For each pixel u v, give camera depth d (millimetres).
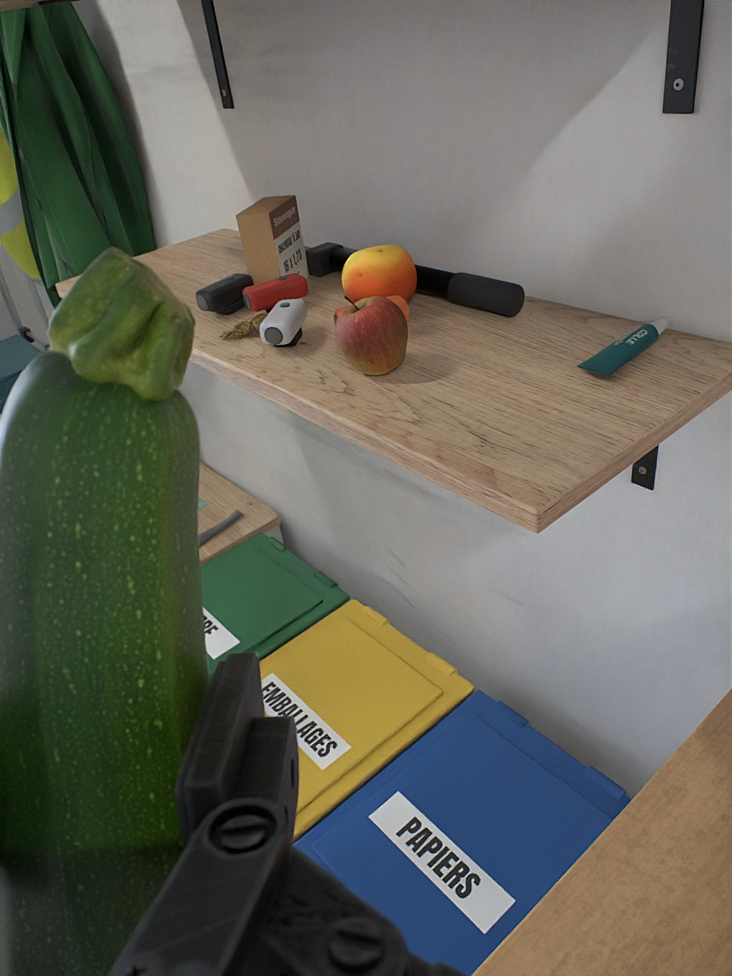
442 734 986
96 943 119
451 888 814
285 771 120
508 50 630
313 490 1323
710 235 569
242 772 117
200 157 1105
